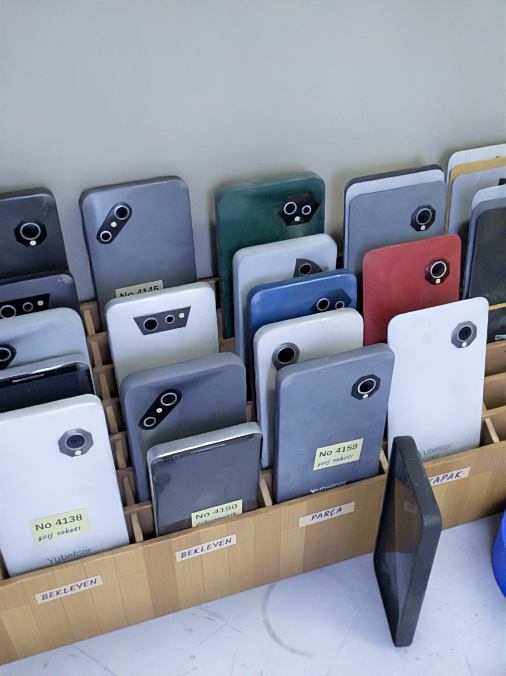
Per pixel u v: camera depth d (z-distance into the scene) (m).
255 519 0.498
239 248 0.513
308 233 0.524
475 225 0.530
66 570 0.466
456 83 0.538
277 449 0.476
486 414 0.551
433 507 0.427
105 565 0.476
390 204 0.518
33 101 0.451
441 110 0.548
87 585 0.482
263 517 0.500
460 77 0.536
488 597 0.545
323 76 0.501
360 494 0.520
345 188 0.507
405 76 0.521
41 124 0.461
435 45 0.514
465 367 0.523
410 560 0.459
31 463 0.428
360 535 0.554
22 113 0.453
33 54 0.434
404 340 0.497
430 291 0.532
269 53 0.480
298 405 0.454
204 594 0.534
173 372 0.434
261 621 0.531
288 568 0.549
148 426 0.452
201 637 0.522
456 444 0.551
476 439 0.555
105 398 0.514
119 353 0.479
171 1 0.441
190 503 0.466
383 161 0.560
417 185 0.517
